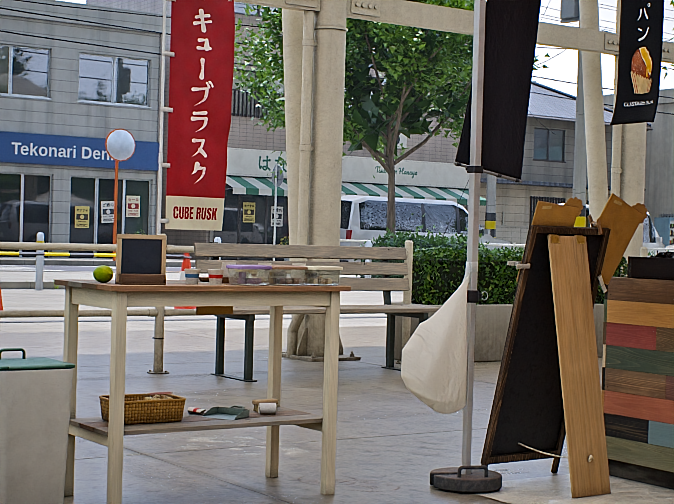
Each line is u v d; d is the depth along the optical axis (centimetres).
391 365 915.6
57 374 410.7
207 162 865.7
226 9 868.2
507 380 492.3
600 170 1180.9
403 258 927.9
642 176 1143.9
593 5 1192.9
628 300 508.1
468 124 484.5
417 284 977.2
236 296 440.9
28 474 407.3
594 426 479.9
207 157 865.6
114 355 416.2
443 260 973.7
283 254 872.5
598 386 484.1
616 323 513.0
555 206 482.9
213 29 864.0
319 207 962.3
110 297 421.4
